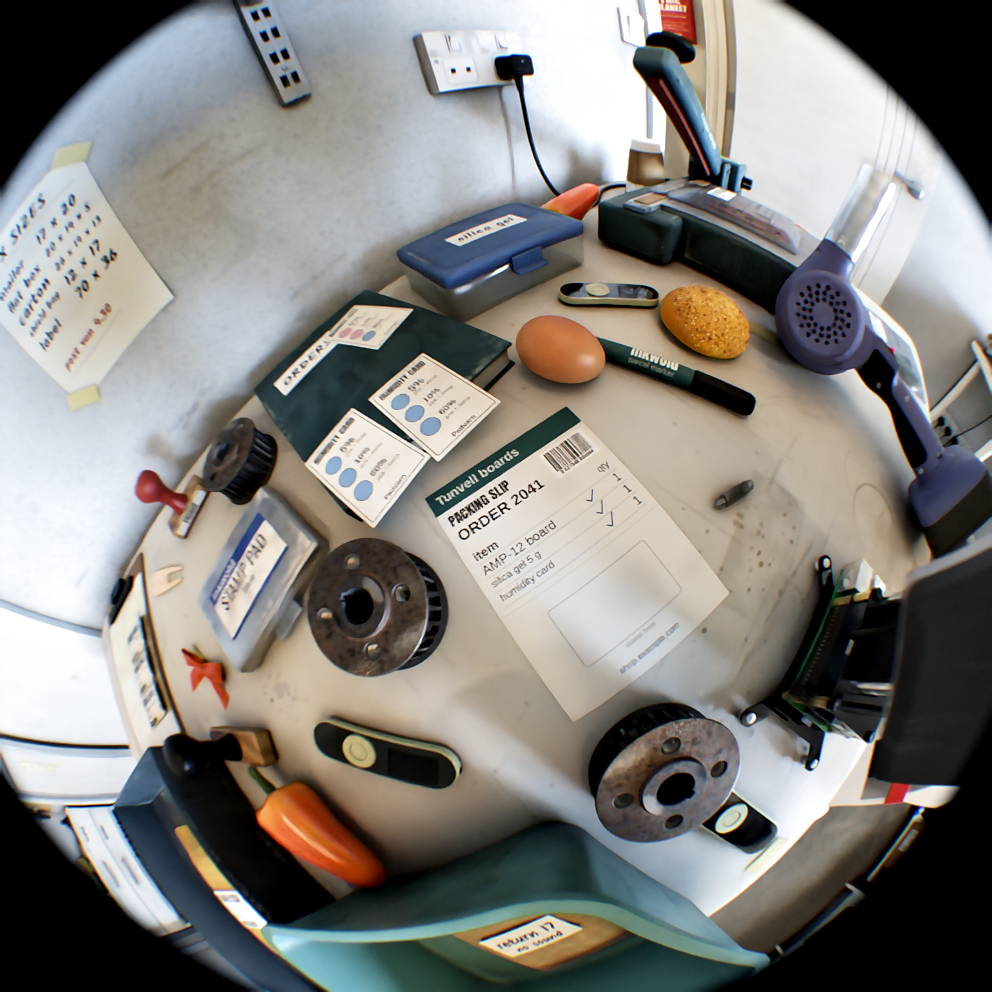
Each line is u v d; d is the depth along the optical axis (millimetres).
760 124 343
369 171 219
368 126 175
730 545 143
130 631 186
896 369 86
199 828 58
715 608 132
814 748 70
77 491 159
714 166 208
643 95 267
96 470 176
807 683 77
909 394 83
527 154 302
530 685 137
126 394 178
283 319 278
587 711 125
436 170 261
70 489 150
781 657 109
